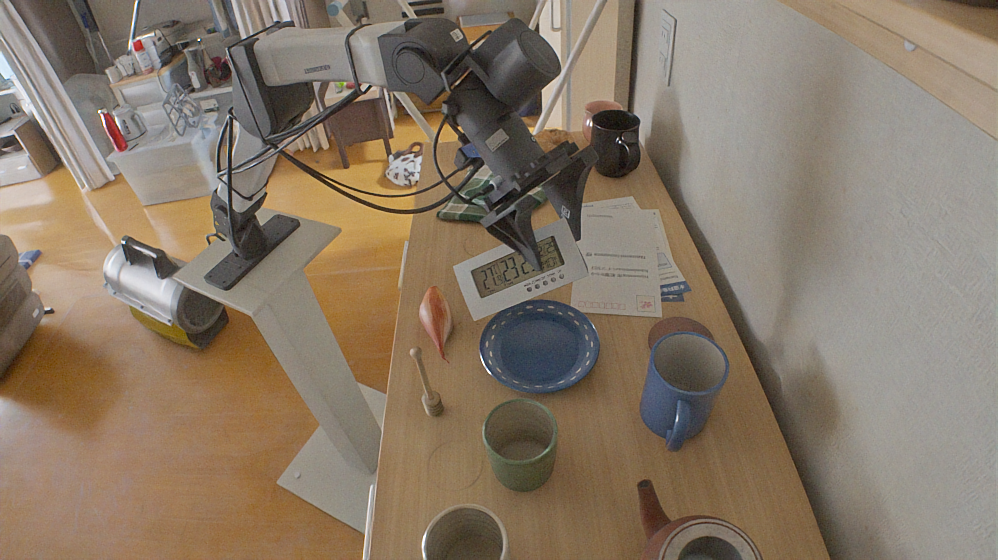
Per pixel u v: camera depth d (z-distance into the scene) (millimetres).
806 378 488
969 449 267
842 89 382
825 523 445
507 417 476
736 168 617
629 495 468
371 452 1335
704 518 385
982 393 258
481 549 428
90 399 1599
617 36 966
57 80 2368
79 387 1642
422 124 1096
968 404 270
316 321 1006
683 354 516
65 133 2540
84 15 2713
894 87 317
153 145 2356
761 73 518
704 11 641
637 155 797
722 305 641
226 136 2997
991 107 222
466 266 586
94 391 1627
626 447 506
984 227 252
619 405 544
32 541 1194
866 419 386
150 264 1612
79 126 2567
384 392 1590
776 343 551
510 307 636
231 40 3019
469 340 627
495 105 480
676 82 795
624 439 513
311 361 1019
